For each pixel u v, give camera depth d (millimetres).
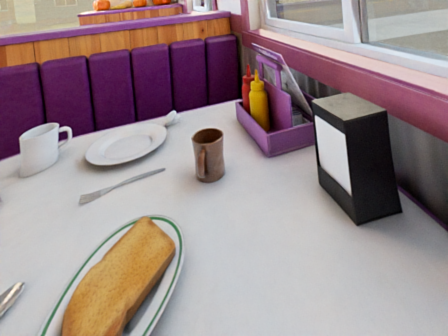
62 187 770
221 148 723
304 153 794
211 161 706
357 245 541
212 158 706
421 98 587
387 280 505
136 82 1465
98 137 996
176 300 493
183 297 493
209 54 1569
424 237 567
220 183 703
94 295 499
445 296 505
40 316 536
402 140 667
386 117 594
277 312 468
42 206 726
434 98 563
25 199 764
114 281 504
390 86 654
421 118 593
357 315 470
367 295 487
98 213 664
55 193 755
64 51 1487
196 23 1698
